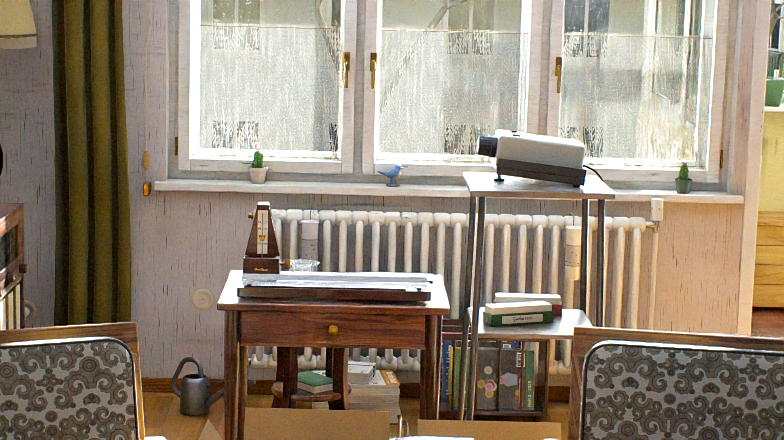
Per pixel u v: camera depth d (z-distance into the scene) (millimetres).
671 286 6273
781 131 8205
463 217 6114
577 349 3699
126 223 6039
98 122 5979
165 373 6291
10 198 6174
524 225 6118
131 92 6120
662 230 6238
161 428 5822
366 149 6215
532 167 4676
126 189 6020
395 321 4608
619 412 3576
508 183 4747
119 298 6087
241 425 5065
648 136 6238
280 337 4609
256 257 4919
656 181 6285
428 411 4655
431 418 4656
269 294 4615
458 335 5821
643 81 6205
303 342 4613
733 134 6205
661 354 3587
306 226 6015
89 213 6085
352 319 4605
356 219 6103
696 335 3665
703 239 6247
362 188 6153
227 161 6213
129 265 6069
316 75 6173
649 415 3568
